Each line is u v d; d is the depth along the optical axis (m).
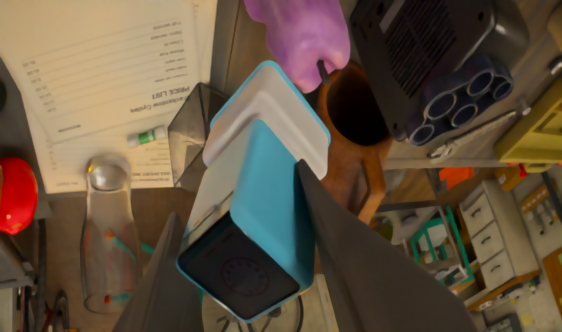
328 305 4.167
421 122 0.293
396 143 0.637
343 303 0.082
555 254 2.973
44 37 0.297
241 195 0.098
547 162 0.801
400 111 0.327
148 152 0.482
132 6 0.307
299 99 0.139
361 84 0.449
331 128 0.408
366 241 0.084
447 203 3.552
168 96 0.413
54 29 0.295
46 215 0.712
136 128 0.438
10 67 0.306
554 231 2.979
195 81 0.408
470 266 3.597
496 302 3.655
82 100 0.373
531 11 0.425
